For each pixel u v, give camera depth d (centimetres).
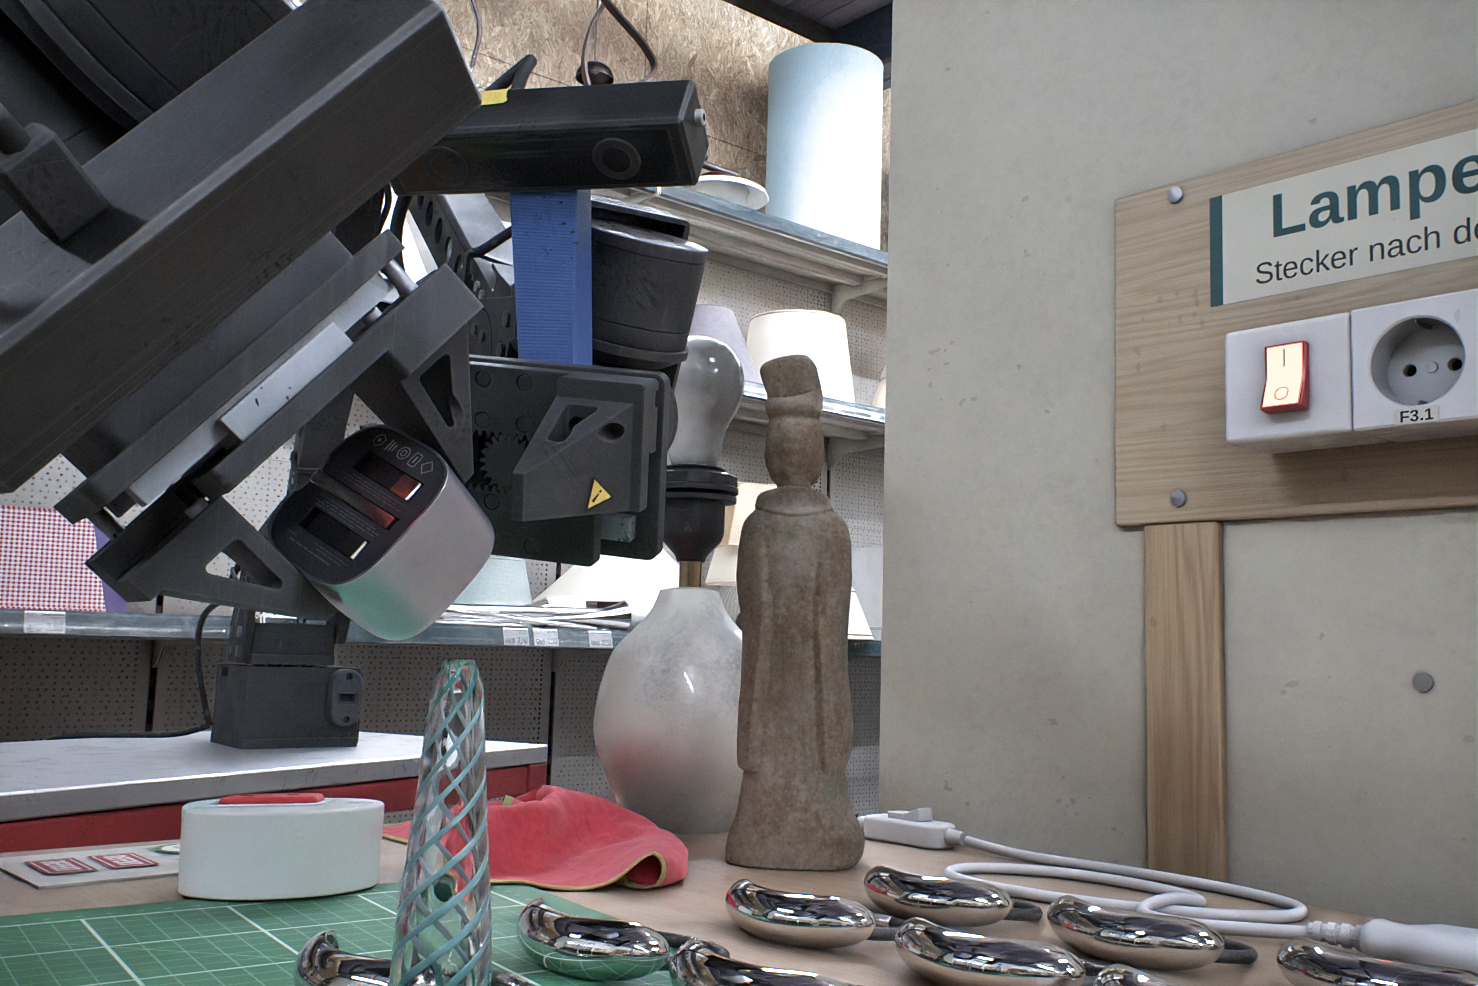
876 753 438.7
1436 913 60.0
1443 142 62.6
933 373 86.0
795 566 66.5
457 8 353.5
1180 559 70.7
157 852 63.7
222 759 97.6
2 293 23.5
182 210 24.2
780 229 361.0
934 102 88.4
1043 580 77.8
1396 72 65.2
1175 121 74.3
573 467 44.1
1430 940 46.4
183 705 285.9
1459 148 62.1
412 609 38.0
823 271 405.1
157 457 32.8
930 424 85.7
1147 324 73.7
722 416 80.3
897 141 90.7
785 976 34.9
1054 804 75.7
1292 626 66.3
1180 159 73.8
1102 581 74.8
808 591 66.3
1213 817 67.8
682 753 74.0
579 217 50.7
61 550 223.1
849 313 445.3
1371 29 66.4
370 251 36.1
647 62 395.2
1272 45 70.4
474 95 28.2
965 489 83.0
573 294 50.7
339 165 26.3
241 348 34.4
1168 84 74.9
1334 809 63.8
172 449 33.7
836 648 66.2
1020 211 81.9
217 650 291.4
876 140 393.7
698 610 78.0
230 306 25.9
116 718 277.0
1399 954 47.2
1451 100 63.1
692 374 79.0
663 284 53.3
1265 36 70.7
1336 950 41.4
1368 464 63.7
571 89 49.4
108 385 24.6
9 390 23.2
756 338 380.3
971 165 85.4
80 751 101.5
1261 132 70.3
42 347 23.3
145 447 32.7
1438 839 60.2
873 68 394.1
